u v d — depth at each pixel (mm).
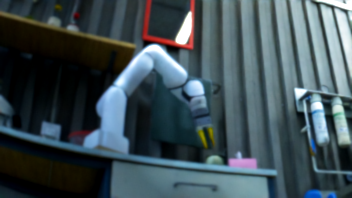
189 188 1263
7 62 1628
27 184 1323
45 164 1190
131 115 1853
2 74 1597
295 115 2367
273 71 2519
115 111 1375
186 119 1891
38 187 1348
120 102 1409
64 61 1803
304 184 2106
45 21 1878
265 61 2506
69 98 1746
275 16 2809
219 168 1360
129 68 1600
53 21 1771
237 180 1370
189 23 2364
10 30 1584
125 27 2158
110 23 2120
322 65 2734
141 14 2241
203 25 2429
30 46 1685
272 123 2252
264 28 2673
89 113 1761
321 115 2308
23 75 1666
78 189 1386
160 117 1819
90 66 1861
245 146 2101
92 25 2026
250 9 2746
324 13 3080
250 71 2400
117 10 2169
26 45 1675
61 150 1114
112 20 2137
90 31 1999
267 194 1392
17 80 1633
